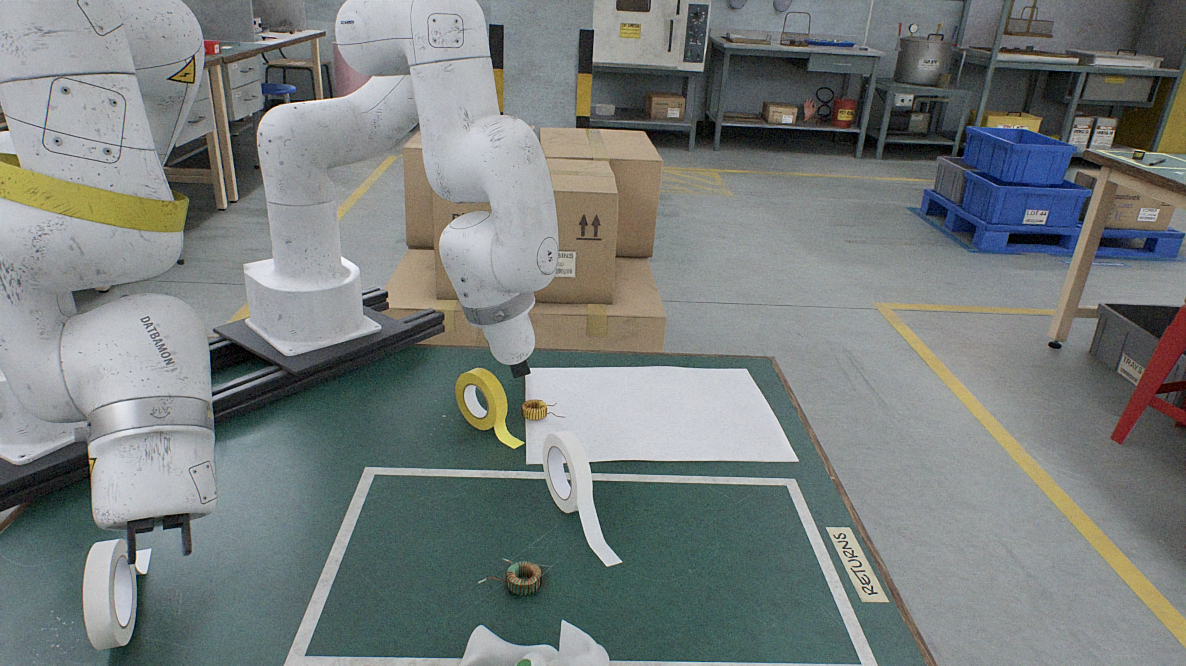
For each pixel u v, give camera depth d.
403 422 0.902
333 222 0.966
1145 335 2.735
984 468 2.265
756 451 0.885
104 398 0.527
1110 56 6.089
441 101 0.743
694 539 0.742
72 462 0.746
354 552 0.700
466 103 0.746
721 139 6.700
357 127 0.957
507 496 0.787
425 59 0.734
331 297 0.967
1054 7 6.450
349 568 0.682
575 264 2.017
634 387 1.005
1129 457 2.364
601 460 0.851
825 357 2.883
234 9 4.486
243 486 0.778
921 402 2.608
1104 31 6.540
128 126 0.516
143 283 3.160
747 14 6.445
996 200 4.118
